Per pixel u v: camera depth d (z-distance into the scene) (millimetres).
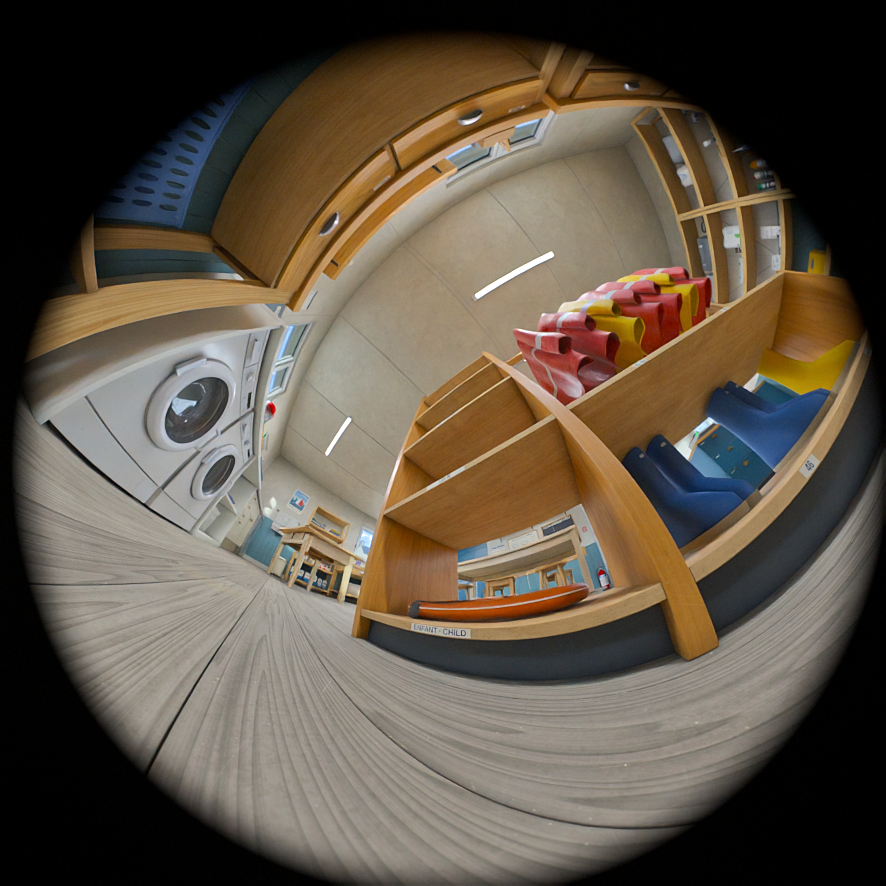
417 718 55
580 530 2900
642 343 456
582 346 582
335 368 1917
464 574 2277
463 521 678
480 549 4517
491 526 709
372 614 344
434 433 870
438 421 1263
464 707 75
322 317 1218
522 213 574
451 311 1520
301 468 3309
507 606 270
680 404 258
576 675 87
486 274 1184
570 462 456
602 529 349
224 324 184
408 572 605
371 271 1090
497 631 177
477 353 1869
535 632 147
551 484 524
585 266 869
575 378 557
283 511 2619
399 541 658
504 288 1283
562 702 52
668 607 61
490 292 1335
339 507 3874
